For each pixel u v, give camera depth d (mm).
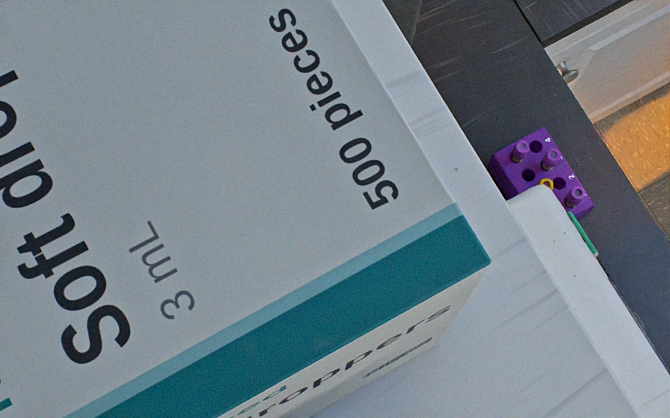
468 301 526
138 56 389
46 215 376
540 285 528
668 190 2407
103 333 367
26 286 370
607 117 2441
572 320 525
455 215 380
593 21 1545
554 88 1491
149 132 383
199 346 367
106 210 377
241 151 383
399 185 381
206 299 371
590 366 520
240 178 380
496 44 1503
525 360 520
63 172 379
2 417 360
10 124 382
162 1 394
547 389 517
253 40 392
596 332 1012
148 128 384
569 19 1514
